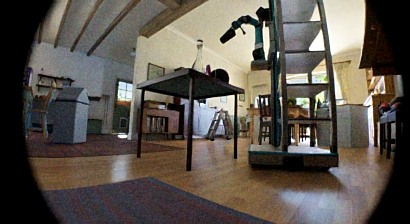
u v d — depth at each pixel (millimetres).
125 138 3910
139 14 3367
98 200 591
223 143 3460
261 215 560
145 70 3906
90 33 3998
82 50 4948
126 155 1658
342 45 4918
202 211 577
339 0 3082
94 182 797
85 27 3558
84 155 1459
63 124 2143
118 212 522
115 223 453
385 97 2647
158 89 1840
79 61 4973
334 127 1137
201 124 4587
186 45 4966
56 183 694
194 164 1384
